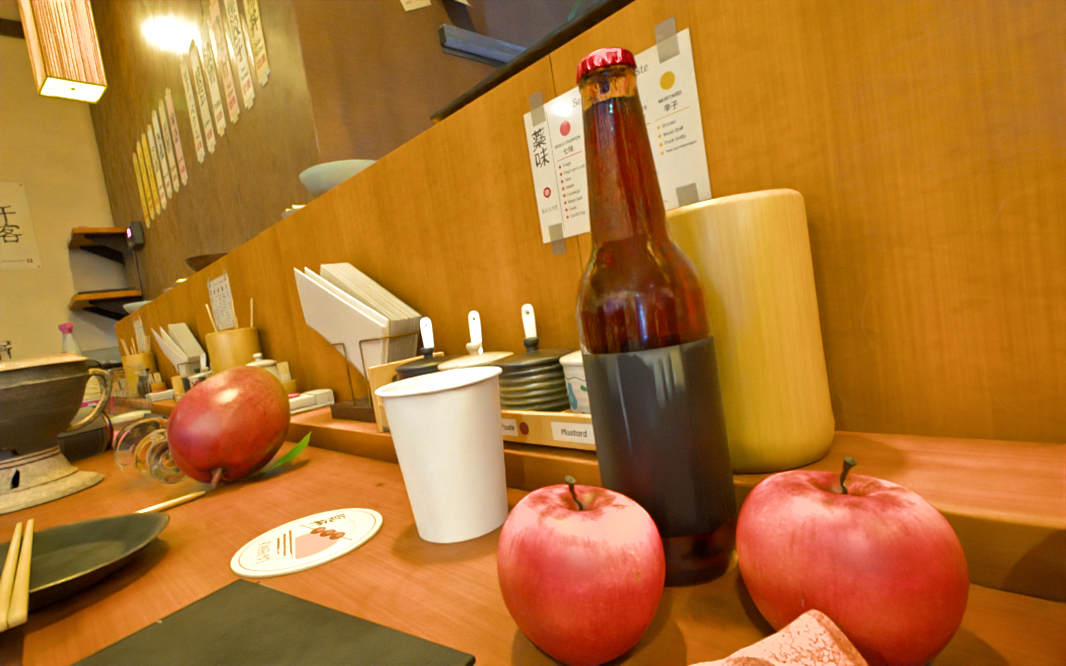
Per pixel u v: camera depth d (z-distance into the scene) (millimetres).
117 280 2960
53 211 2792
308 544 345
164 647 216
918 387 286
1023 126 242
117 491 588
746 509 193
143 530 387
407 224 604
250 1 1235
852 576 156
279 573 309
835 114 293
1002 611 187
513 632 220
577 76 242
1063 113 233
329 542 342
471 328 515
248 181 1428
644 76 369
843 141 293
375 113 1213
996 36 244
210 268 1170
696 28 339
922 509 165
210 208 1697
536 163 451
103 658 216
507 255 496
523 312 465
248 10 1251
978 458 249
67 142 2848
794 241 265
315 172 792
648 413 226
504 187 484
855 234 296
